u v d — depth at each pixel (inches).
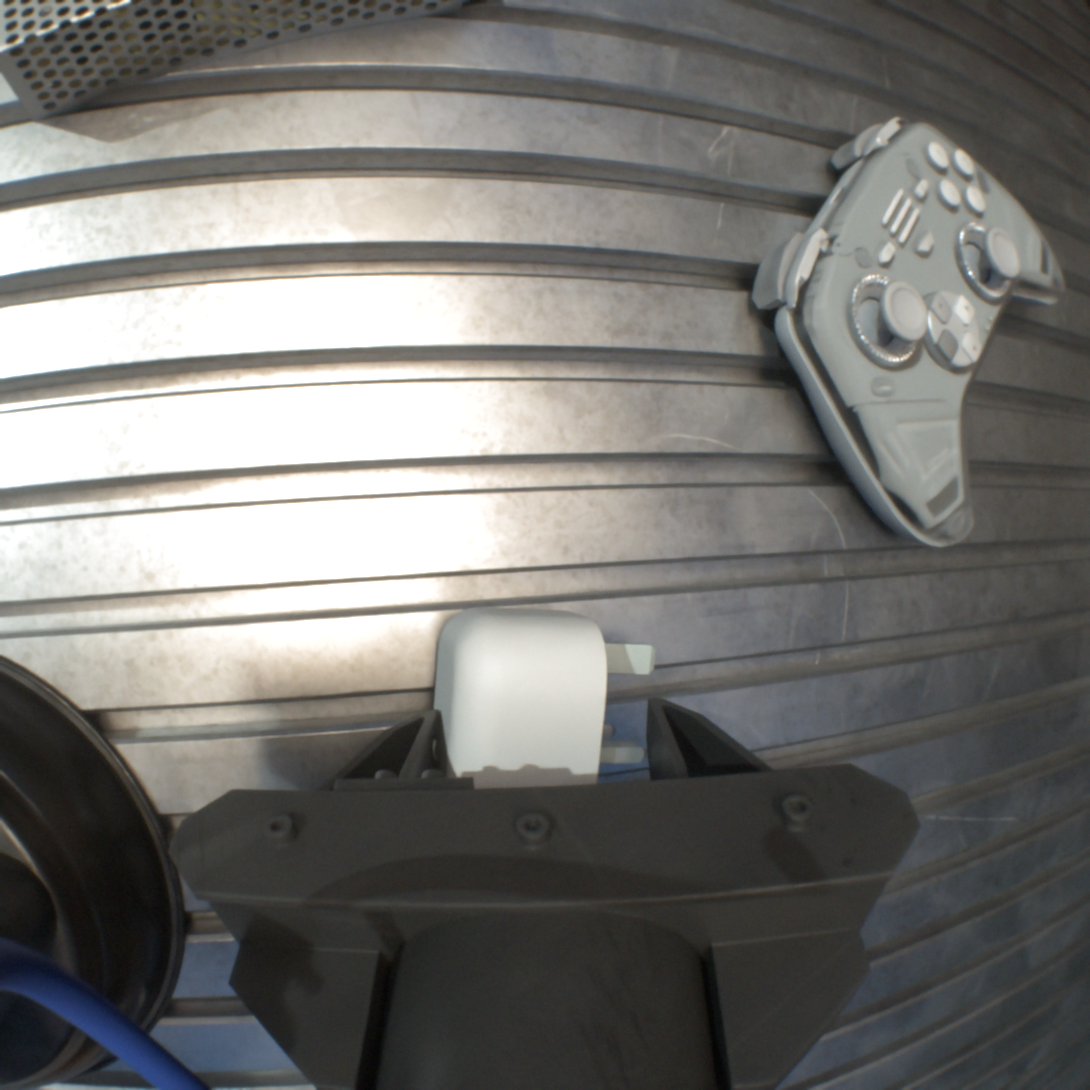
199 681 7.39
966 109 8.67
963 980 9.78
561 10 7.51
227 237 7.09
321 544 7.51
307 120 7.12
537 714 5.94
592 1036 3.27
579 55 7.56
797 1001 3.68
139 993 6.86
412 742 6.64
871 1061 9.65
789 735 8.61
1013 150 9.09
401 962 4.25
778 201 8.48
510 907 3.38
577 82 7.63
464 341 7.60
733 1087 3.32
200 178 7.41
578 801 3.87
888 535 8.69
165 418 7.14
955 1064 10.07
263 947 4.60
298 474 7.87
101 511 7.53
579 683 5.98
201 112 6.90
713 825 3.57
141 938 6.81
